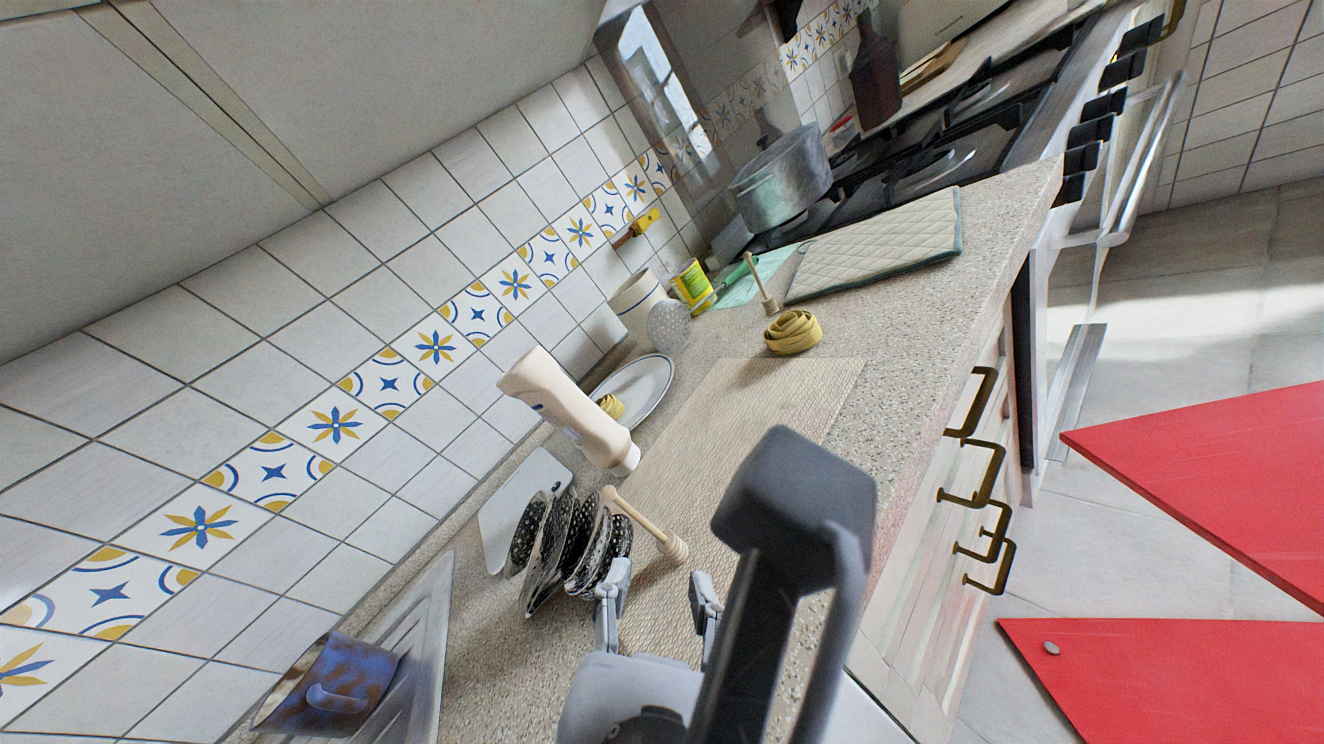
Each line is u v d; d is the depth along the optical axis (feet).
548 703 0.823
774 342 1.237
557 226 2.150
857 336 1.105
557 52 1.841
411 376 1.807
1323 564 0.678
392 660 1.341
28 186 0.847
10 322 1.102
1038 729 1.918
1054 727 1.898
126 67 0.778
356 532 1.758
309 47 0.973
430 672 1.171
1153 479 0.857
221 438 1.470
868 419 0.852
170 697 1.493
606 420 1.199
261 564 1.584
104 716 1.413
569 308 2.257
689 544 0.890
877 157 2.339
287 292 1.526
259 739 1.609
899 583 1.233
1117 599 2.071
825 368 1.068
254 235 1.426
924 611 1.445
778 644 0.186
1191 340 2.765
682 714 0.263
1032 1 2.731
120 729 1.438
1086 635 2.018
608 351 2.469
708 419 1.252
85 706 1.386
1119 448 0.930
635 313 1.993
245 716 1.641
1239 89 3.057
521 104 1.962
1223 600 1.902
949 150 1.647
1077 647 2.006
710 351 1.694
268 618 1.619
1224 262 3.040
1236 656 1.763
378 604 1.820
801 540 0.171
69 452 1.291
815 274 1.528
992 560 1.409
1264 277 2.817
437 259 1.816
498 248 1.975
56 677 1.343
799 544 0.173
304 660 1.279
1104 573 2.163
